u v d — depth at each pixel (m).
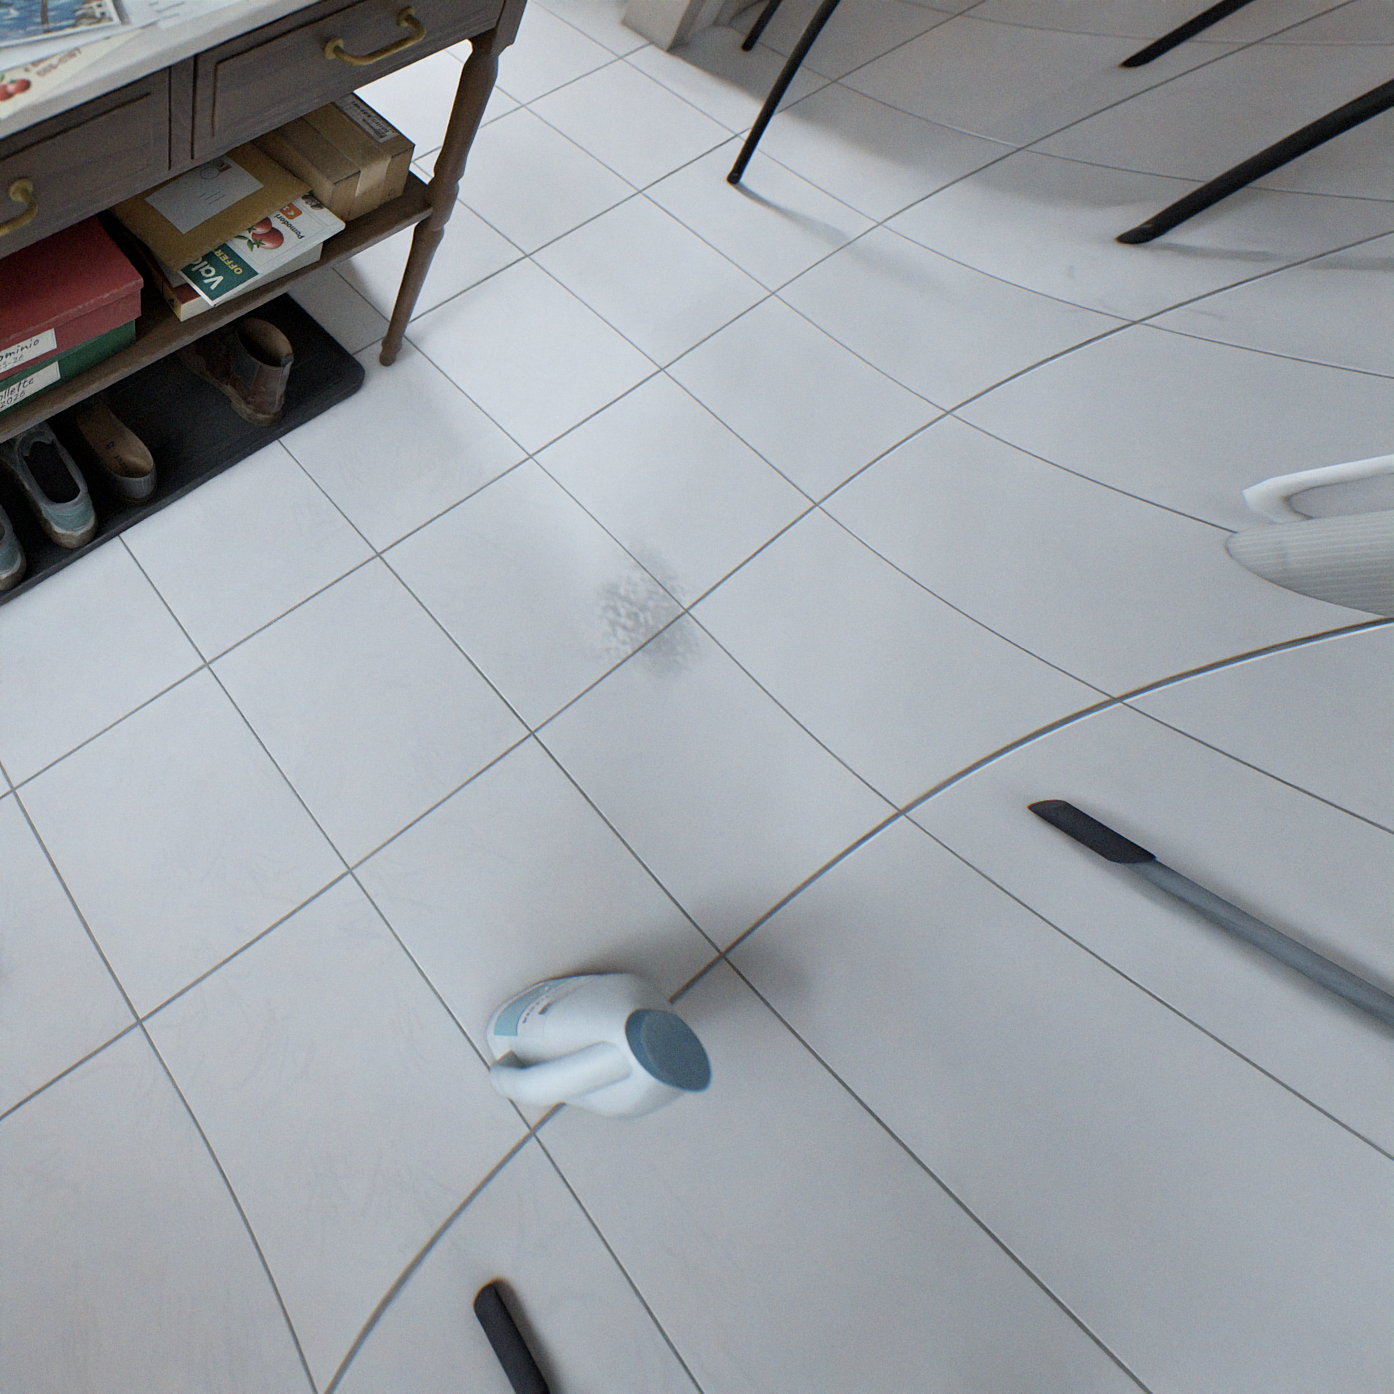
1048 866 1.100
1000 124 1.774
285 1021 1.026
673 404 1.460
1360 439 1.388
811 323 1.538
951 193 1.686
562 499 1.377
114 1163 0.960
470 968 1.044
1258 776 1.164
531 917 1.070
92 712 1.234
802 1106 0.981
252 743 1.202
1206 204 1.548
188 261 1.121
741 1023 1.009
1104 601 1.262
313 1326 0.900
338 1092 0.985
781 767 1.147
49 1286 0.917
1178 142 1.705
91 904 1.106
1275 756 1.176
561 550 1.331
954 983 1.039
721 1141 0.964
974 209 1.660
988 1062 1.012
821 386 1.465
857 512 1.338
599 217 1.695
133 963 1.068
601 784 1.149
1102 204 1.643
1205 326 1.495
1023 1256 0.958
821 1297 0.929
